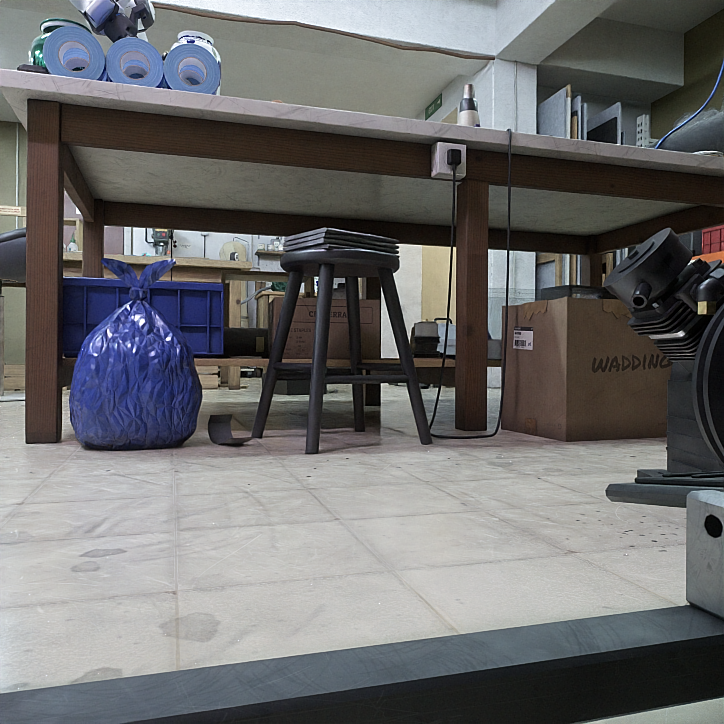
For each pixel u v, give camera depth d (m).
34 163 1.483
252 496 0.939
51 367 1.494
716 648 0.297
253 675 0.260
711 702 0.382
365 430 1.807
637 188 1.979
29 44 4.560
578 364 1.596
